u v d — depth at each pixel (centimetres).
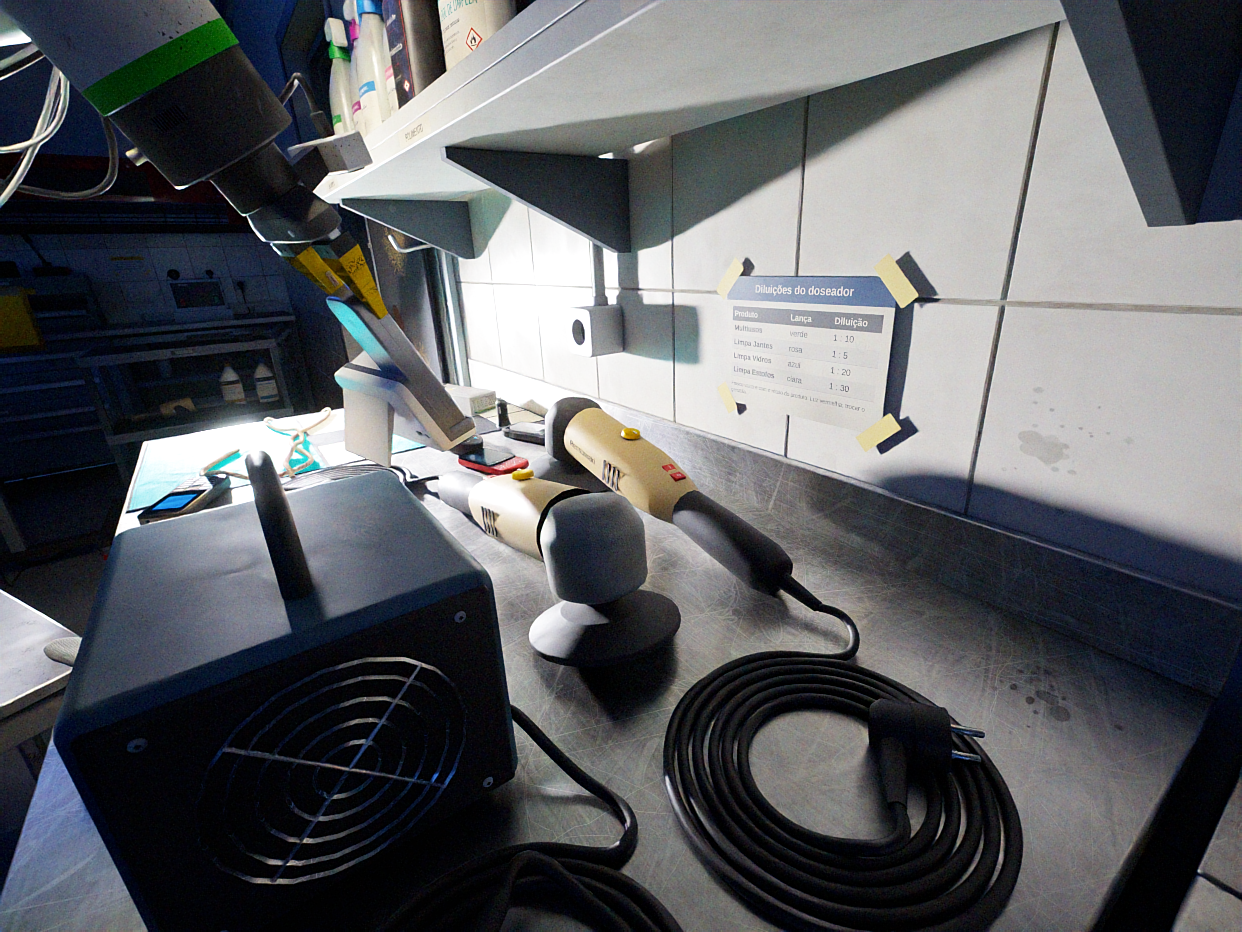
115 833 21.7
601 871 28.6
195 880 23.8
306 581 27.4
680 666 43.4
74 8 33.0
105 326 348.6
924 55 39.2
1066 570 43.7
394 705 26.8
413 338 160.2
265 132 40.4
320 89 242.4
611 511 42.2
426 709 28.2
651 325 80.5
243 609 26.6
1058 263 41.0
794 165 56.3
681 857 29.8
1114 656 42.6
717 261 67.5
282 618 25.7
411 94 68.5
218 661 23.2
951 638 45.2
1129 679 40.4
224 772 23.4
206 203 378.8
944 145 45.1
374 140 72.4
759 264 62.6
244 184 42.4
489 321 127.4
